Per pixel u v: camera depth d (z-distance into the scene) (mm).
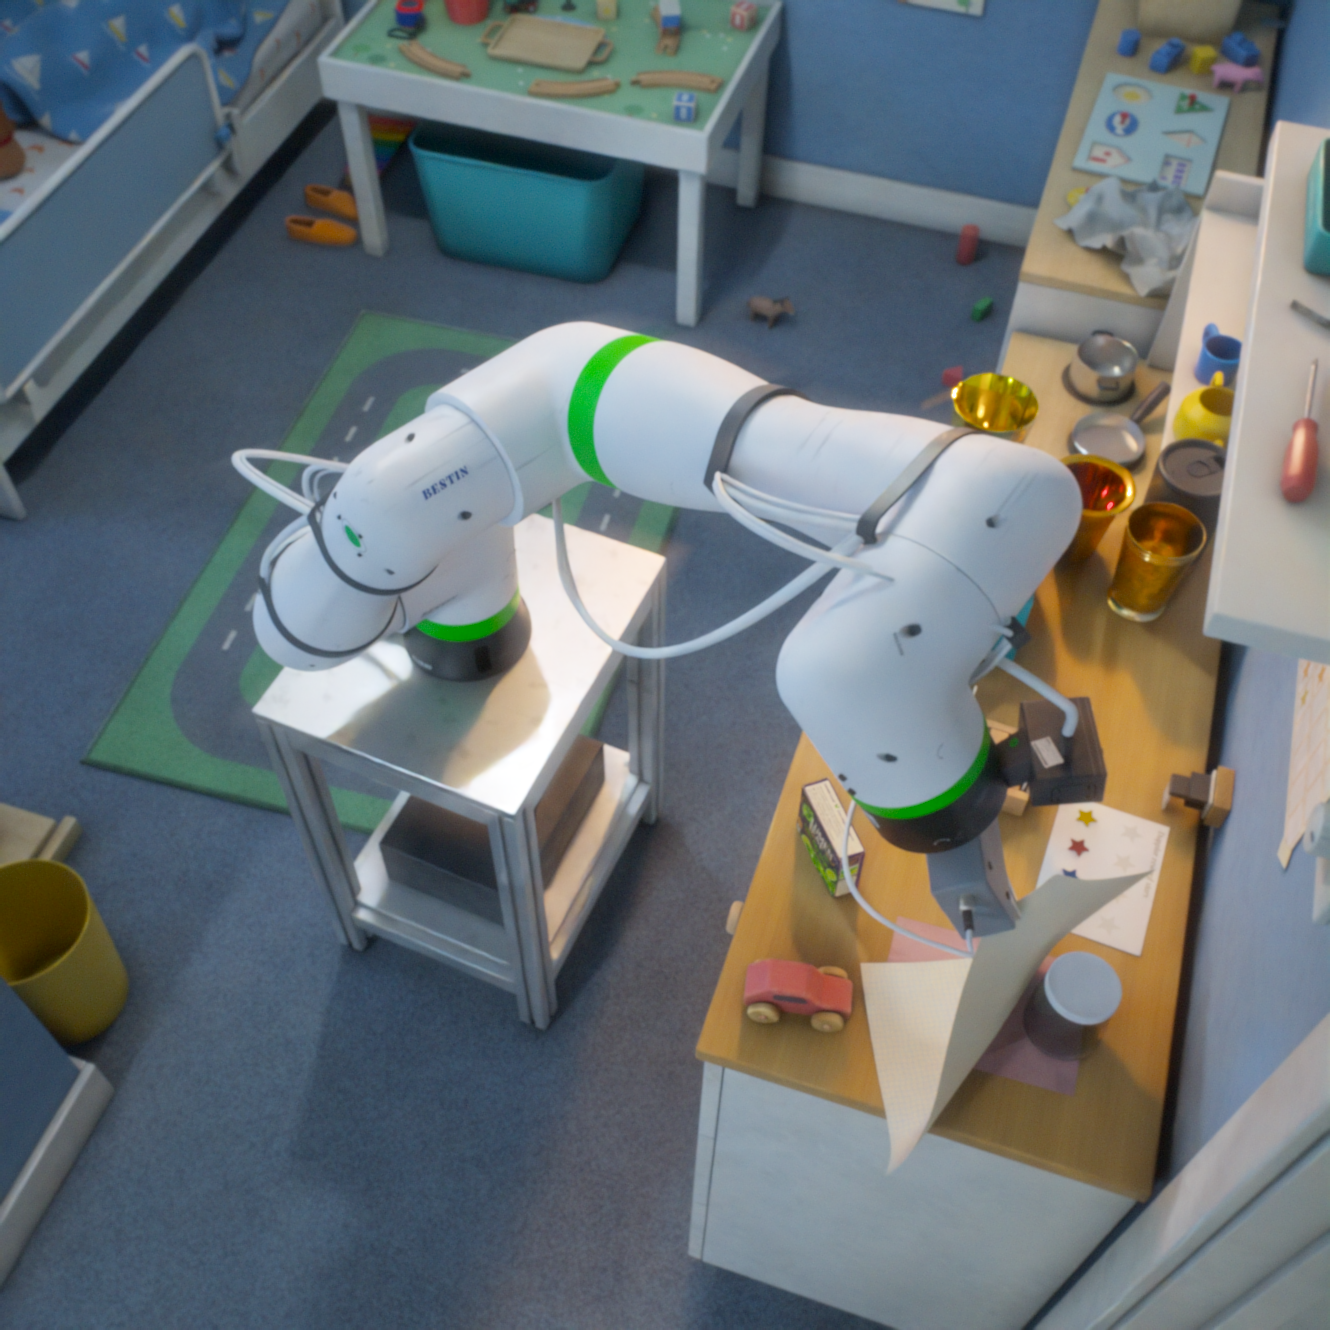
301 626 1358
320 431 2811
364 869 2055
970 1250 1450
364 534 1088
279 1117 1994
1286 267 1044
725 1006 1269
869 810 929
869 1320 1843
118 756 2346
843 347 2988
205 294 3068
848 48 2986
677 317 3014
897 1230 1475
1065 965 1203
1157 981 1288
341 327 3008
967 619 850
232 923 2172
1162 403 2131
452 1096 2014
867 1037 1253
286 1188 1935
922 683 840
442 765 1610
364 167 2972
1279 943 1070
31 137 2852
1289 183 1107
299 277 3106
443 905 2022
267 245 3172
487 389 1122
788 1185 1476
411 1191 1935
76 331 2671
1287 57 2461
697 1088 2025
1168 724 1459
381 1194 1932
